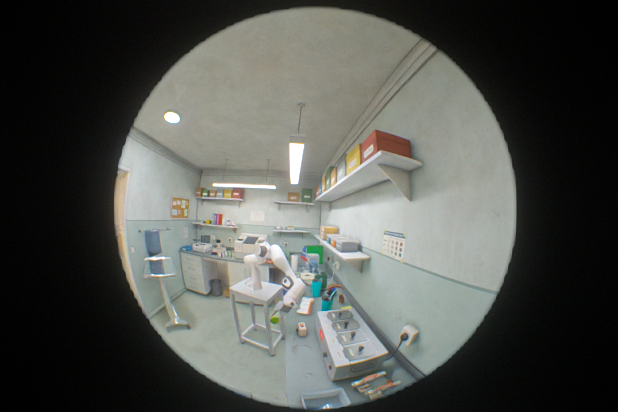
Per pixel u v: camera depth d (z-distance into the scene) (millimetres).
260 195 2900
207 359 662
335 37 406
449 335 236
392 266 748
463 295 271
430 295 434
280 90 873
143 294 710
